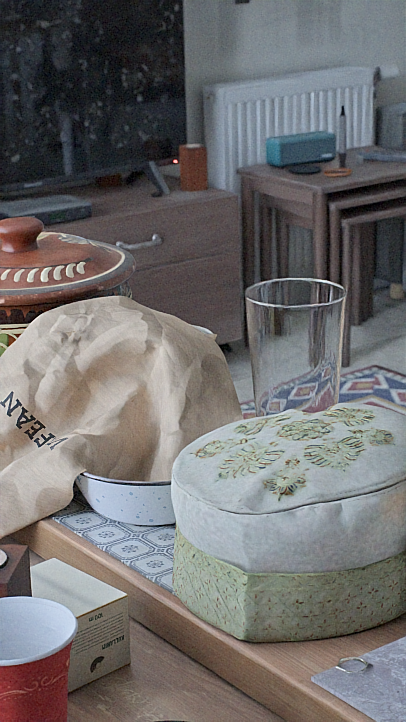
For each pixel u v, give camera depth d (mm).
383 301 4737
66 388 1277
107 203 3881
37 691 872
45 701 879
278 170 4129
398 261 4657
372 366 4123
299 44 4453
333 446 1037
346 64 4580
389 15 4635
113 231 3746
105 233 3733
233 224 3967
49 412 1282
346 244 4024
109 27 3832
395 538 1014
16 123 3740
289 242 4444
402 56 4708
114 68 3871
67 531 1193
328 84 4387
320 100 4388
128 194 3978
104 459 1212
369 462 1018
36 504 1206
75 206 3684
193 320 3965
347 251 4032
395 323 4514
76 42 3786
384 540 1007
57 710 890
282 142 4125
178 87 4004
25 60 3712
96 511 1223
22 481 1205
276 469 1025
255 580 1004
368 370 4092
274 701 990
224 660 1029
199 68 4259
